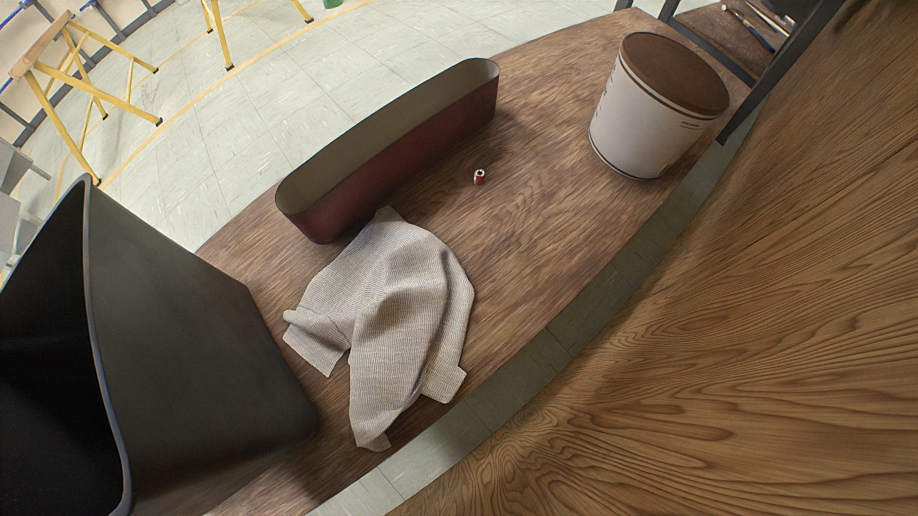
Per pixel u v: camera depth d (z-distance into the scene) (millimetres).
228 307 330
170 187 789
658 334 333
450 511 326
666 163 436
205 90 963
